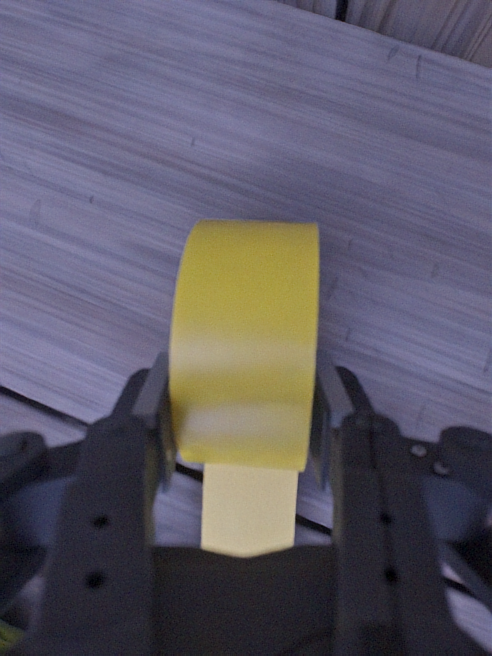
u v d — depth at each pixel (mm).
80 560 51
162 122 184
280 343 99
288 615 51
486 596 75
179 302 102
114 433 84
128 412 102
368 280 173
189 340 101
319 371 113
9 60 192
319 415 101
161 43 186
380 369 171
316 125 178
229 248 109
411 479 65
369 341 172
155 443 95
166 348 180
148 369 123
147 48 187
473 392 168
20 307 186
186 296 103
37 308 186
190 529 175
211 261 107
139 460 77
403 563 51
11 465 76
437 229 172
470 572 78
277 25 182
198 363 101
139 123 185
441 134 173
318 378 109
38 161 189
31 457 78
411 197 173
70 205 186
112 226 184
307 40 180
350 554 52
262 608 52
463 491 79
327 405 97
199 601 53
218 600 53
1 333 187
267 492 155
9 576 76
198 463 176
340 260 175
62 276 185
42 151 189
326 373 112
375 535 55
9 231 188
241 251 108
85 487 63
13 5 194
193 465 176
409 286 172
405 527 56
